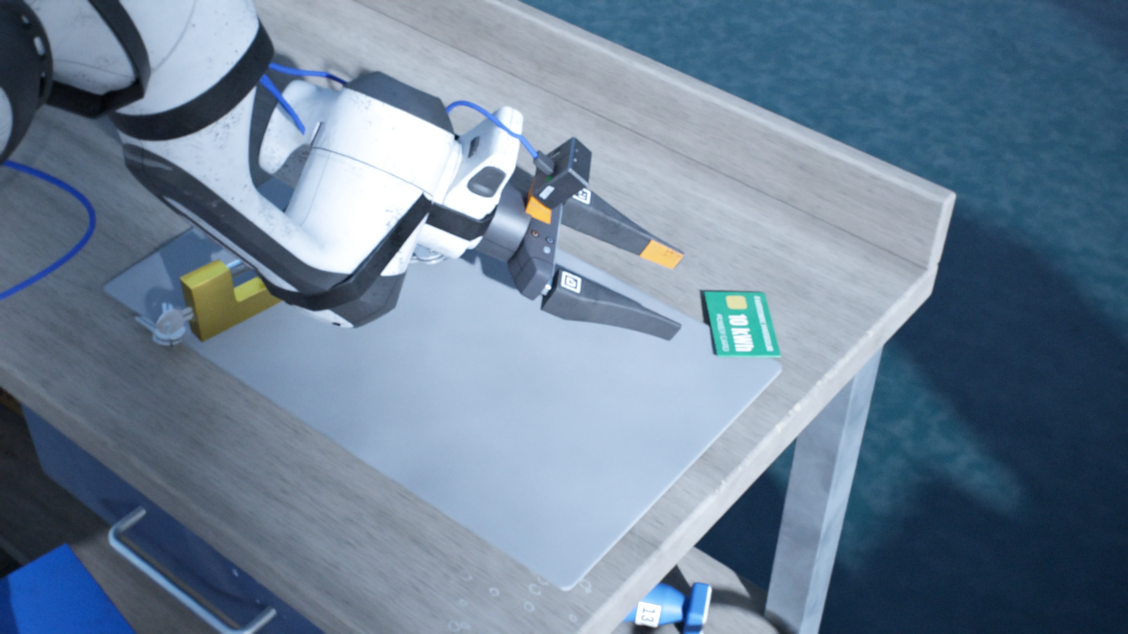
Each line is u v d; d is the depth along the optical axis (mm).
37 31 727
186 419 1153
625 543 1068
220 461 1121
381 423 1147
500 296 1261
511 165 1095
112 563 1697
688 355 1211
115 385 1179
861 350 1240
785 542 1556
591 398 1172
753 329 1234
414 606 1023
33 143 1423
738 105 1352
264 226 940
